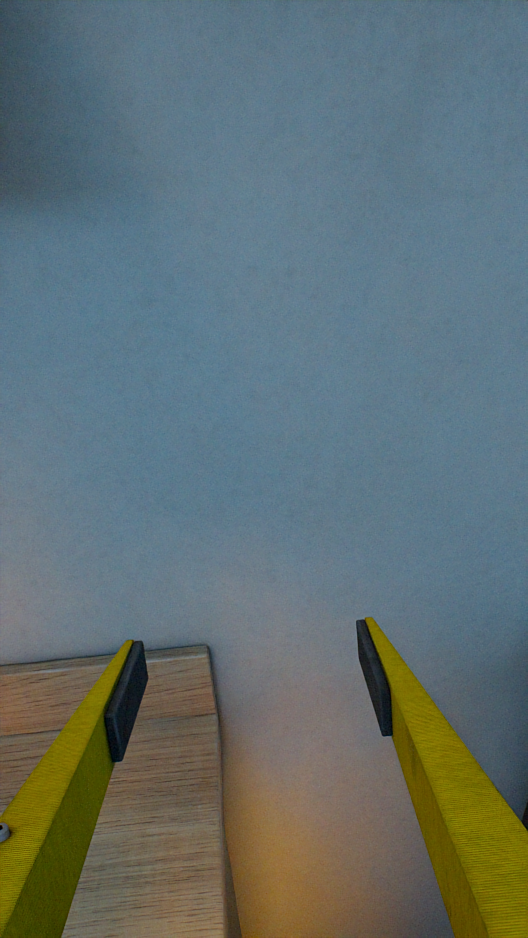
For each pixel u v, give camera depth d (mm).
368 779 677
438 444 462
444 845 91
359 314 405
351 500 482
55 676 536
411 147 357
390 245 384
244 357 414
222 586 516
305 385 428
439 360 427
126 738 134
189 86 332
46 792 103
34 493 455
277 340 410
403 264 391
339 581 525
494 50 335
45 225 362
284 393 430
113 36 318
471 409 449
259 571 511
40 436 431
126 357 407
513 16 328
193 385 421
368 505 486
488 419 455
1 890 84
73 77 326
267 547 499
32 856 90
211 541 491
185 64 327
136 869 477
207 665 545
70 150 343
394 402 441
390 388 435
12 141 338
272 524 488
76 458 443
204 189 359
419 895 825
